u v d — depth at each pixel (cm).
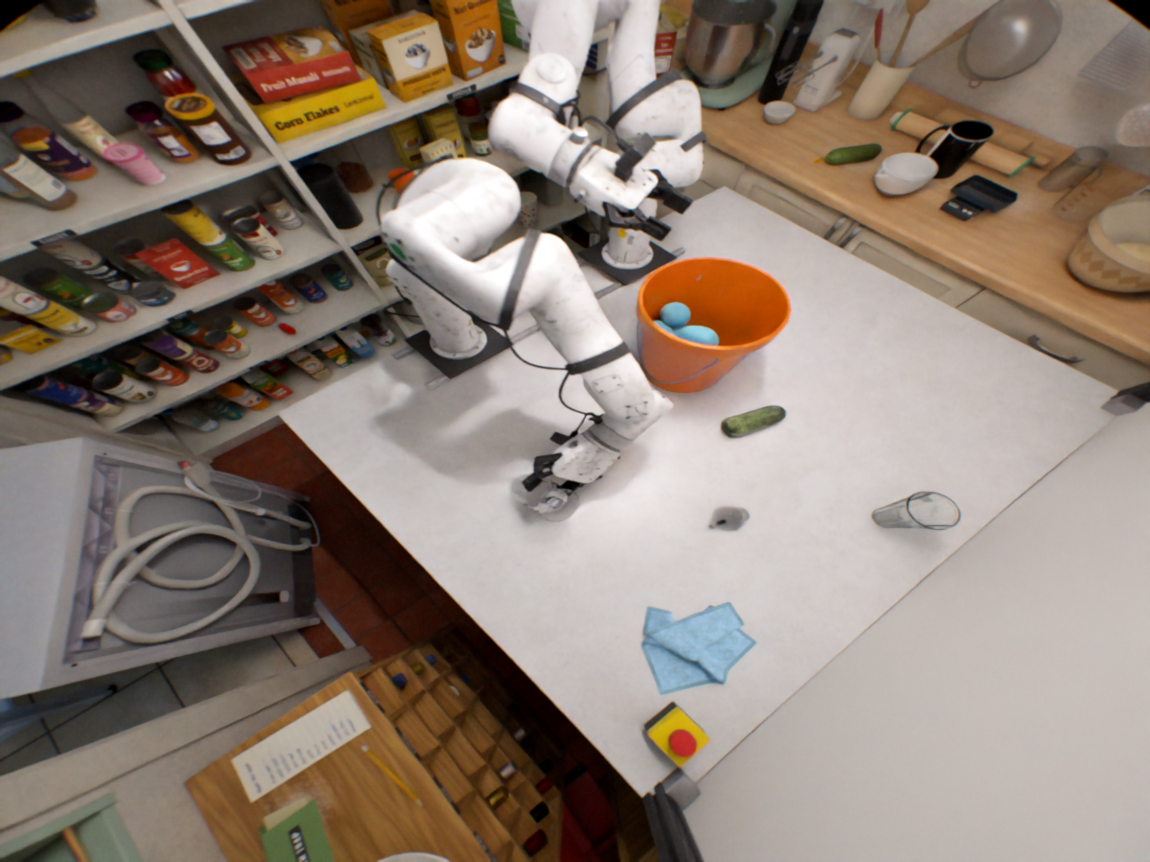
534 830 95.6
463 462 95.7
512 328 109.9
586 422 99.4
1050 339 114.0
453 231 50.0
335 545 172.1
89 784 68.2
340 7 107.8
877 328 109.6
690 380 92.9
